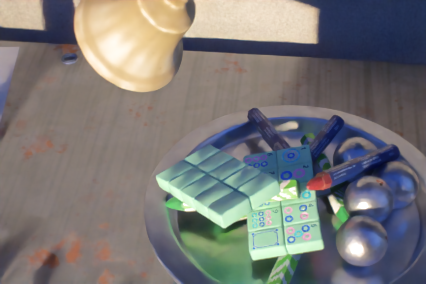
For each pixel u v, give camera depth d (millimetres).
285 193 723
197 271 710
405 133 1011
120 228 905
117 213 921
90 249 883
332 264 732
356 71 1102
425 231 747
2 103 1064
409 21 1123
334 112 862
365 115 1036
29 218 917
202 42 1181
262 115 836
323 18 1134
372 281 718
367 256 706
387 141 827
